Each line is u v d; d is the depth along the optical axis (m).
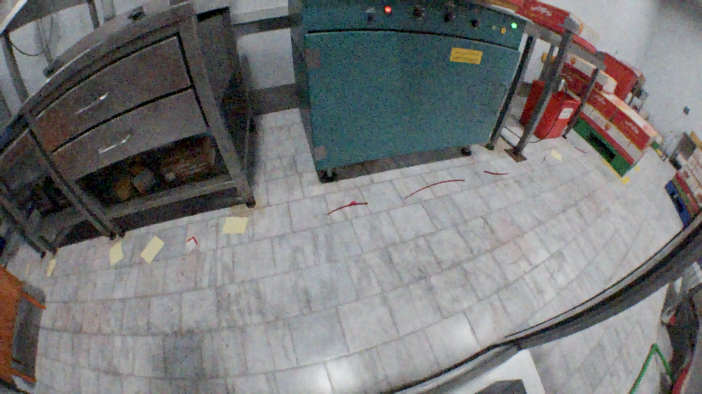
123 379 0.380
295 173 1.026
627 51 1.595
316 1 0.464
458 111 0.857
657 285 0.117
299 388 0.486
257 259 0.744
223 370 0.493
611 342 0.436
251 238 0.798
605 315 0.205
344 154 0.862
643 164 1.396
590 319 0.236
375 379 0.509
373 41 0.573
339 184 0.985
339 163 0.888
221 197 0.924
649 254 0.655
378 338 0.588
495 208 0.911
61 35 0.402
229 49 0.888
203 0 0.397
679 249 0.050
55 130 0.321
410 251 0.779
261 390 0.471
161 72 0.416
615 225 0.826
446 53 0.650
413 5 0.524
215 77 0.674
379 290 0.687
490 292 0.666
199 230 0.808
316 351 0.560
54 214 0.558
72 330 0.408
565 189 1.009
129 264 0.671
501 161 1.135
